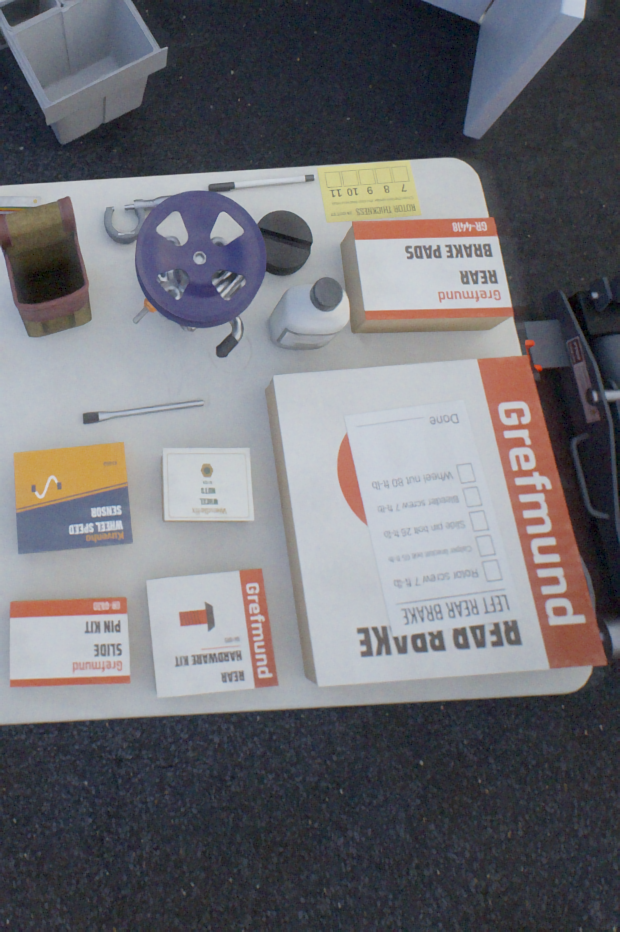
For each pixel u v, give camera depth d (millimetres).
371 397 995
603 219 1902
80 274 1102
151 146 2008
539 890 1462
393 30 2101
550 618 904
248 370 1076
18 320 1111
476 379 998
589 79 2033
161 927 1461
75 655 930
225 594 947
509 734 1547
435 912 1456
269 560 994
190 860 1495
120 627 938
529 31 1682
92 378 1079
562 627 900
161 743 1561
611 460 1591
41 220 977
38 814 1528
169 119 2033
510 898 1459
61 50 1956
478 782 1522
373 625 907
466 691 938
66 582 993
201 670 920
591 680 1574
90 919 1469
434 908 1458
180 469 982
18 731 1576
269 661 921
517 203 1923
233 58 2088
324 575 927
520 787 1517
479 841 1490
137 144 2011
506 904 1456
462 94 2030
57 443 1051
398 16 2116
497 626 903
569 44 2070
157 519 1015
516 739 1544
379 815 1509
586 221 1902
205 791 1532
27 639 937
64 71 2031
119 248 1142
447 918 1452
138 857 1499
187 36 2116
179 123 2028
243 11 2137
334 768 1538
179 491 974
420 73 2055
